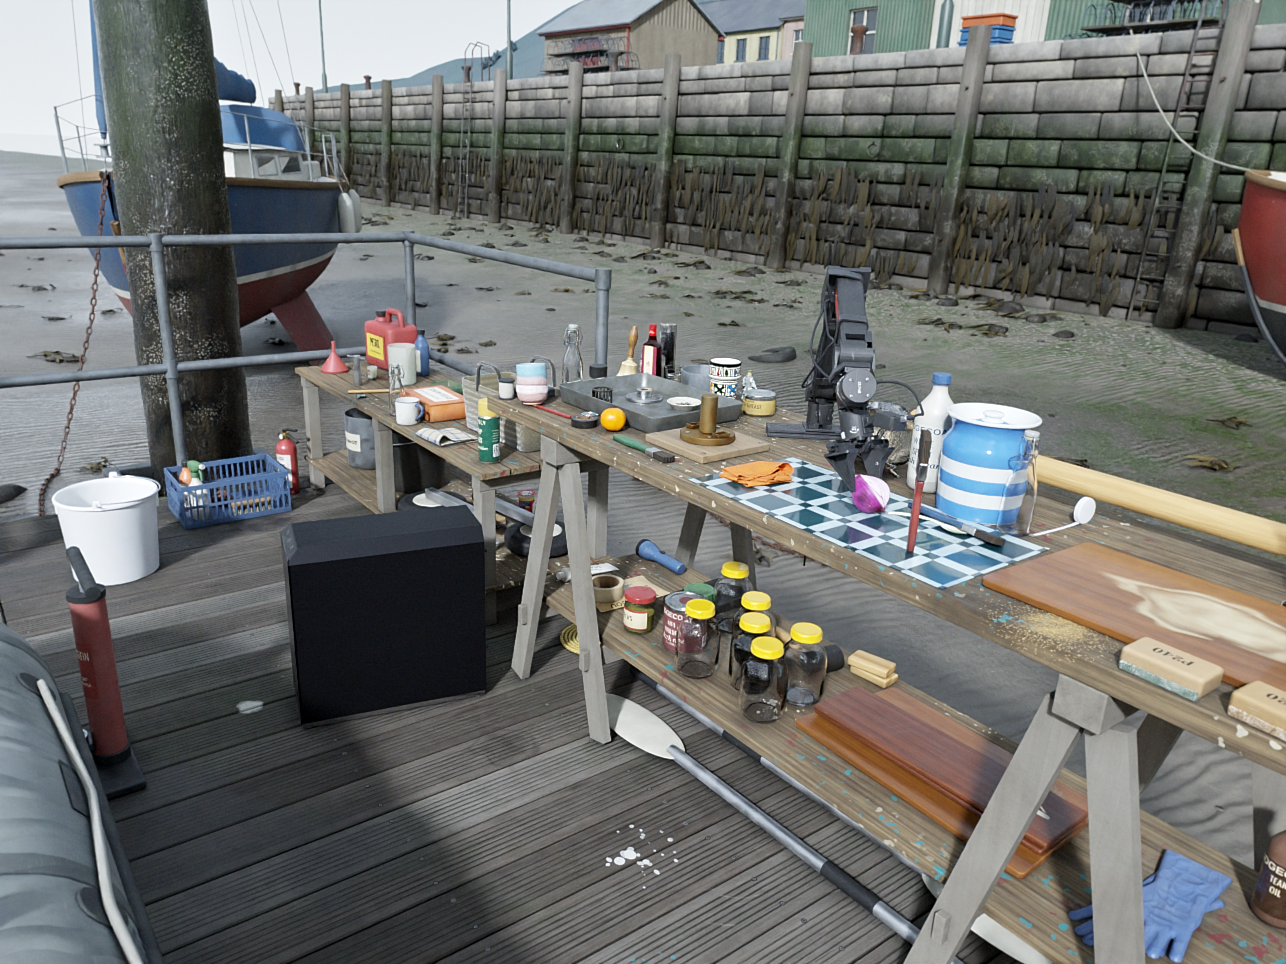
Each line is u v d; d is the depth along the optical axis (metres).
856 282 1.904
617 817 2.154
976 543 1.655
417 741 2.400
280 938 1.788
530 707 2.568
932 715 2.084
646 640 2.386
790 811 2.198
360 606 2.380
